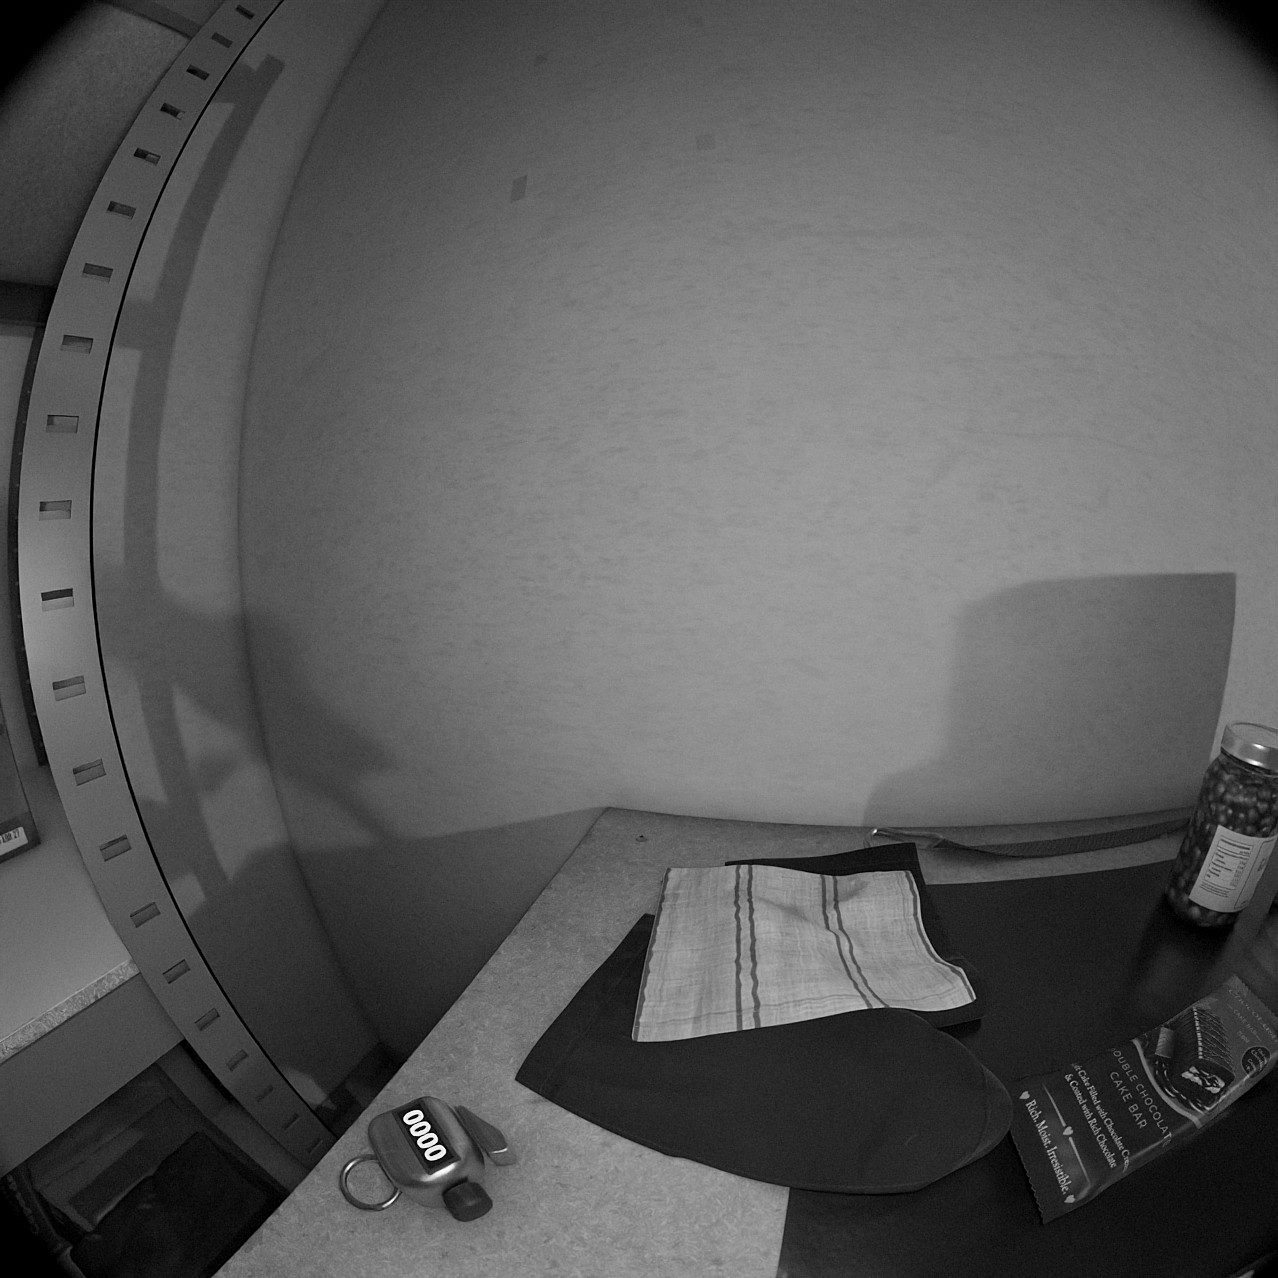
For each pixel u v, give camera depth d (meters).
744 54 0.272
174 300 0.341
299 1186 0.074
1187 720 0.294
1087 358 0.274
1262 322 0.168
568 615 0.436
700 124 0.311
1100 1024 0.136
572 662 0.443
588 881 0.335
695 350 0.366
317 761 0.580
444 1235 0.077
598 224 0.361
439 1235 0.076
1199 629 0.279
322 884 0.649
